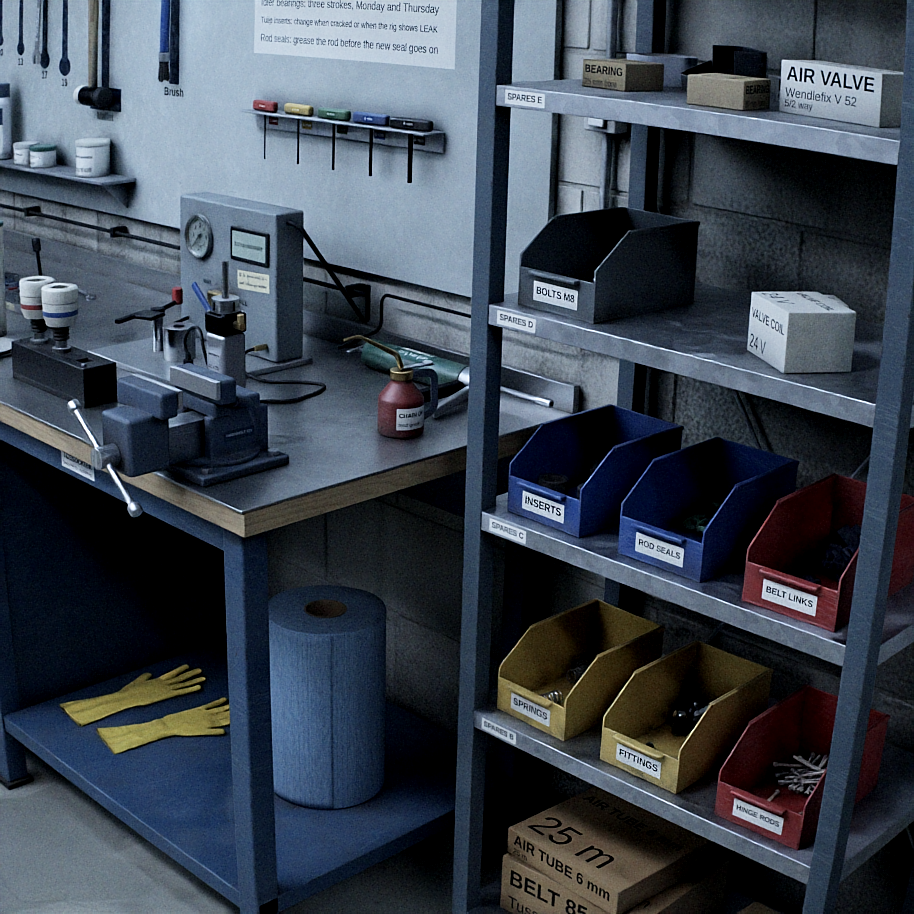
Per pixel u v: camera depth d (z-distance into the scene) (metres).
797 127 1.775
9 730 3.001
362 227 2.957
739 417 2.441
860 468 2.272
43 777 3.113
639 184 2.417
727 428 2.463
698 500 2.283
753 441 2.409
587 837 2.493
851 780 1.925
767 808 2.038
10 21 3.789
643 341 2.027
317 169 3.018
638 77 2.099
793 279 2.311
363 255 2.972
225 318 2.549
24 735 2.951
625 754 2.233
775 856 2.030
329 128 2.955
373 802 2.775
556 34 2.515
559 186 2.610
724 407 2.459
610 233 2.316
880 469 1.792
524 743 2.346
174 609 3.309
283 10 2.994
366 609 2.737
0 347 2.954
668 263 2.200
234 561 2.253
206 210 2.938
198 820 2.683
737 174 2.343
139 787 2.779
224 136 3.213
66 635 3.104
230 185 3.232
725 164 2.354
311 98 2.987
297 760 2.716
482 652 2.392
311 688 2.661
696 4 2.322
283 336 2.873
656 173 2.423
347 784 2.735
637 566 2.118
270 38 3.040
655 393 2.555
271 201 3.142
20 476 2.930
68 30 3.588
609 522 2.258
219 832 2.649
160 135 3.384
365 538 3.183
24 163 3.721
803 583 1.927
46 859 2.816
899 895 2.388
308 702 2.670
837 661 1.895
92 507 3.080
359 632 2.652
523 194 2.642
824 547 2.163
